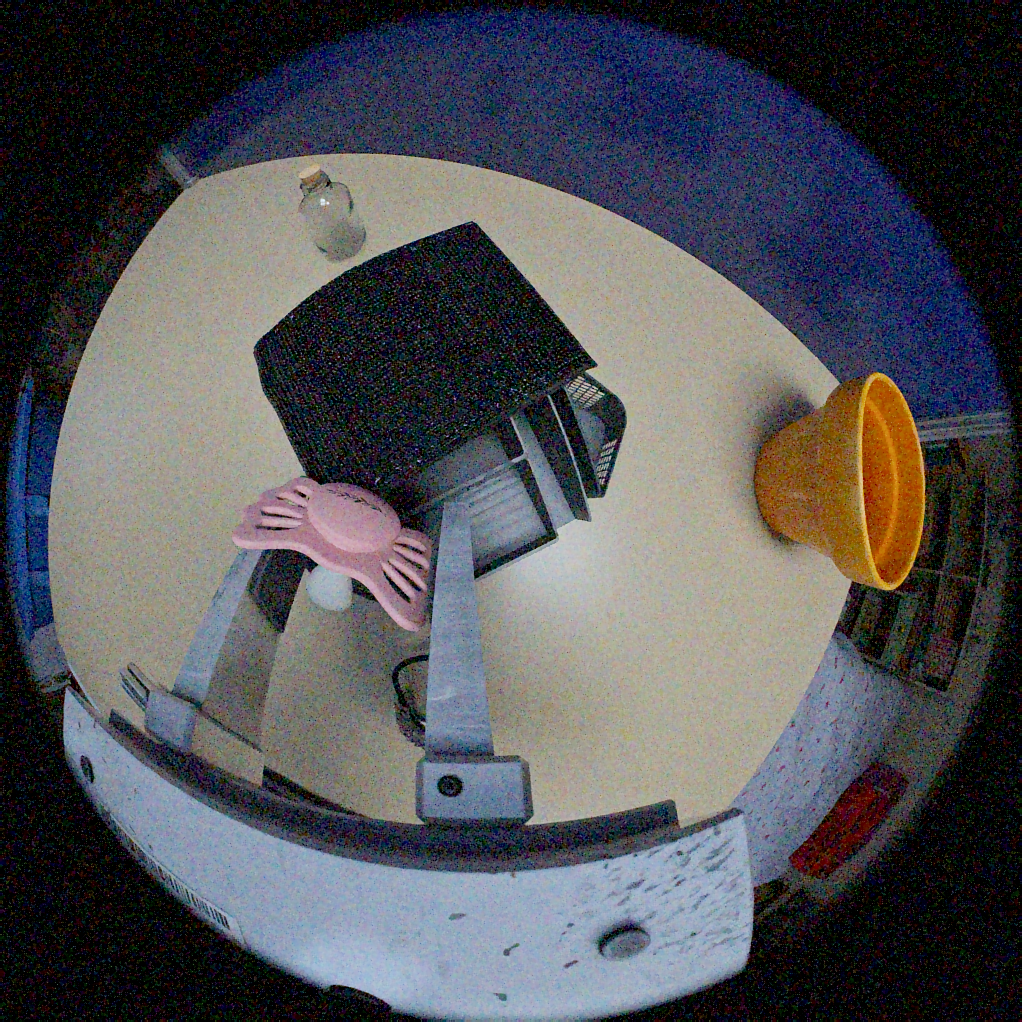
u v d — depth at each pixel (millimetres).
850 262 128
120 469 205
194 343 211
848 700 767
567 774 253
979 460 509
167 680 217
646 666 254
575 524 245
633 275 243
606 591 249
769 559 262
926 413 174
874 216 64
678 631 256
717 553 256
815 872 526
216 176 186
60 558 184
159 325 202
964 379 83
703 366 250
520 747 249
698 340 249
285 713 231
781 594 265
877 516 186
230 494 223
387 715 239
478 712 56
